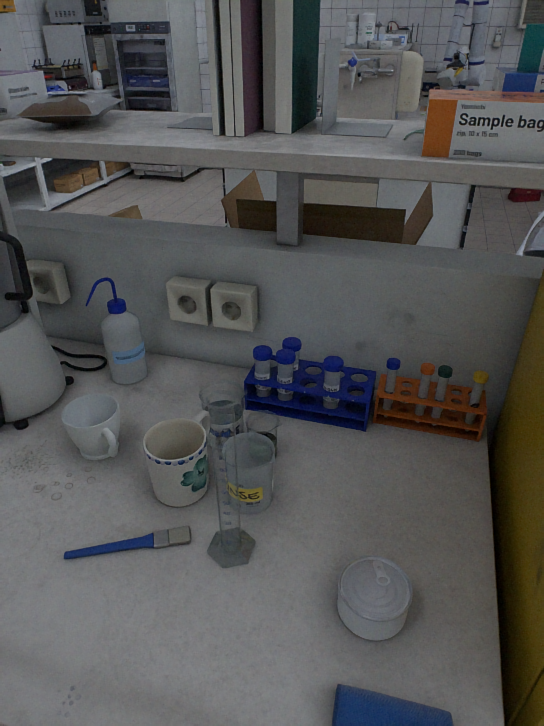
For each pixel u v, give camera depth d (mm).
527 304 845
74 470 838
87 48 5350
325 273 920
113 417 824
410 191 2894
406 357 963
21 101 1024
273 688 561
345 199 3023
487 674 570
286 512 763
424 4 4854
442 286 871
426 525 741
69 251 1058
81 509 771
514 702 590
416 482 810
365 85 3177
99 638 608
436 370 959
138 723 533
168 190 5530
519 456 758
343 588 613
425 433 906
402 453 865
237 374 1061
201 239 974
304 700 550
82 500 785
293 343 932
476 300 867
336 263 904
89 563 693
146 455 738
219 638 607
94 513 764
